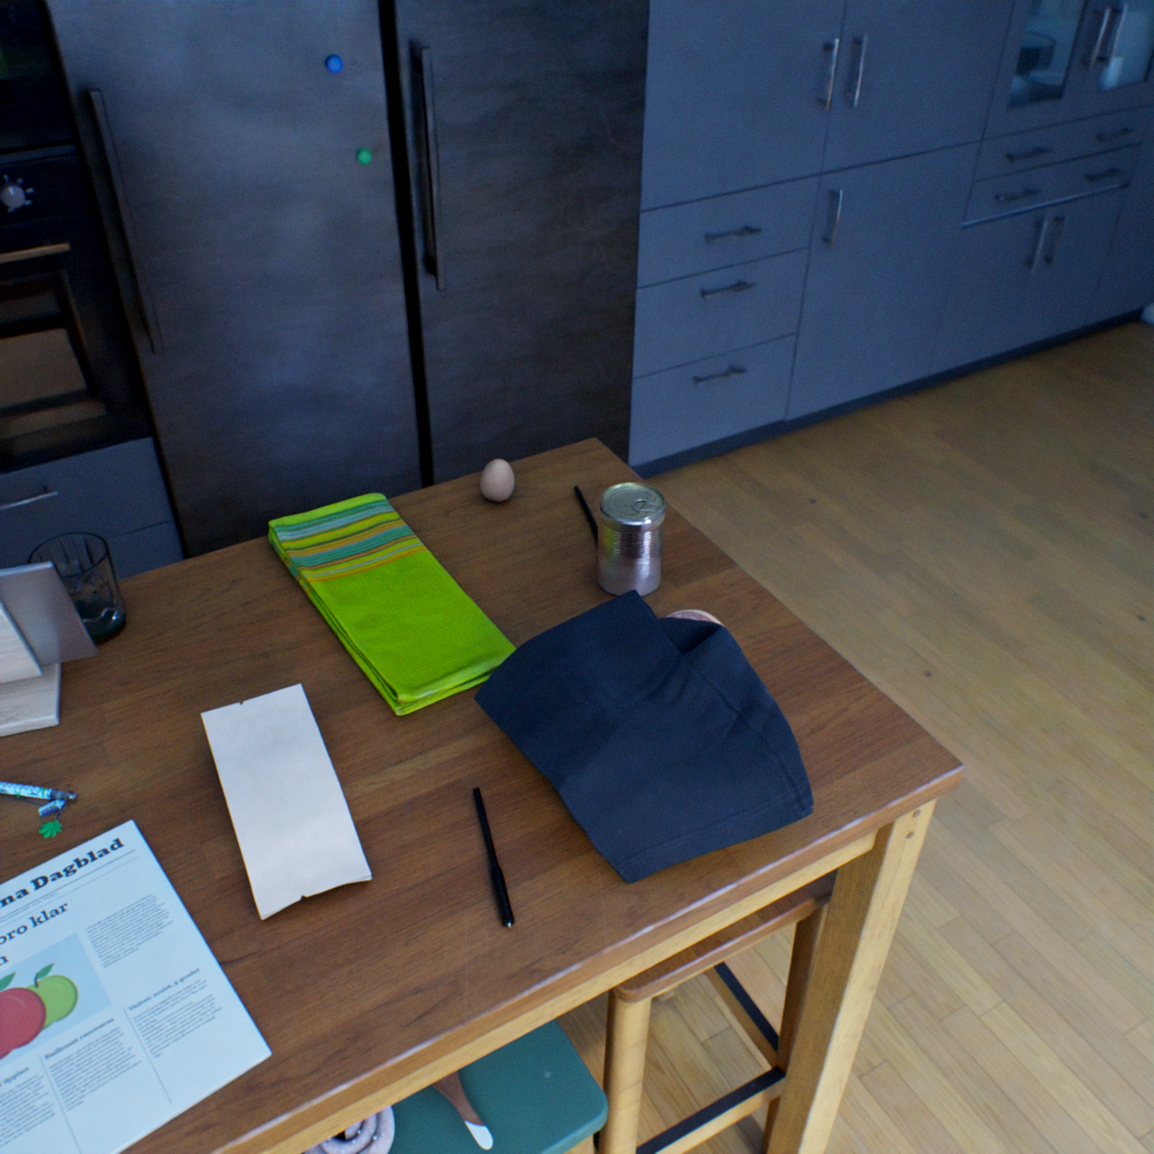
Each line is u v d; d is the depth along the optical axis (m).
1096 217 3.674
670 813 0.954
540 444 2.922
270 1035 0.854
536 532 1.369
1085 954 2.103
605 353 2.866
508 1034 0.965
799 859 1.001
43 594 1.053
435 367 2.627
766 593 1.280
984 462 3.454
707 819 0.958
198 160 2.104
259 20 2.025
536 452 2.930
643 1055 1.335
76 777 1.055
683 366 3.098
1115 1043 1.964
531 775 1.062
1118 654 2.764
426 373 2.624
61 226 2.075
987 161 3.267
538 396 2.831
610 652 1.075
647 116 2.605
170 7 1.942
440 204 2.350
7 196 1.981
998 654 2.761
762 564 3.040
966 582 2.985
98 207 2.062
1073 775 2.452
